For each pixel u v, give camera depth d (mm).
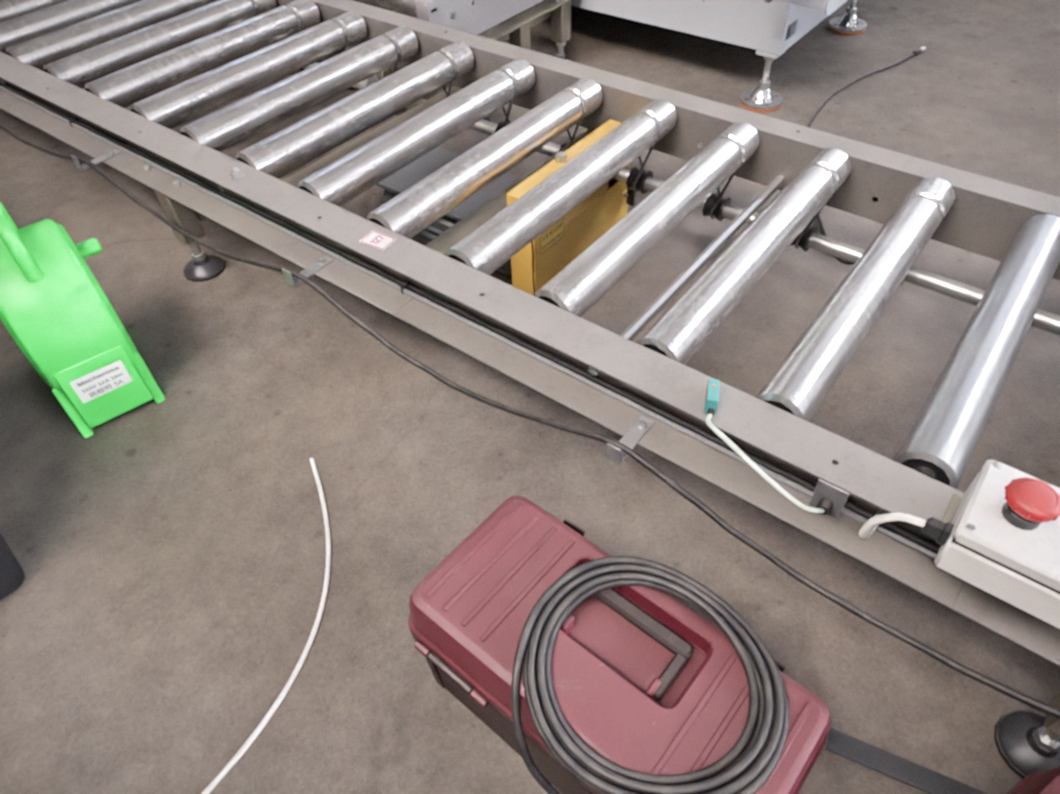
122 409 1172
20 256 1000
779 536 999
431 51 1509
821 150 1125
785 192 1039
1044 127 1734
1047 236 944
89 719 859
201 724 851
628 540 1002
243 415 1182
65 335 1052
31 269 1015
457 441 1131
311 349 1284
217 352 1286
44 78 1397
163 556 1007
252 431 1158
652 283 1380
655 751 628
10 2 1680
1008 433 1108
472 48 1438
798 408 765
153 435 1158
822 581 951
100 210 1612
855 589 942
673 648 696
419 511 1044
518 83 1346
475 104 1280
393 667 890
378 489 1073
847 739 815
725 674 670
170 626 936
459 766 812
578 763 614
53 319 1038
